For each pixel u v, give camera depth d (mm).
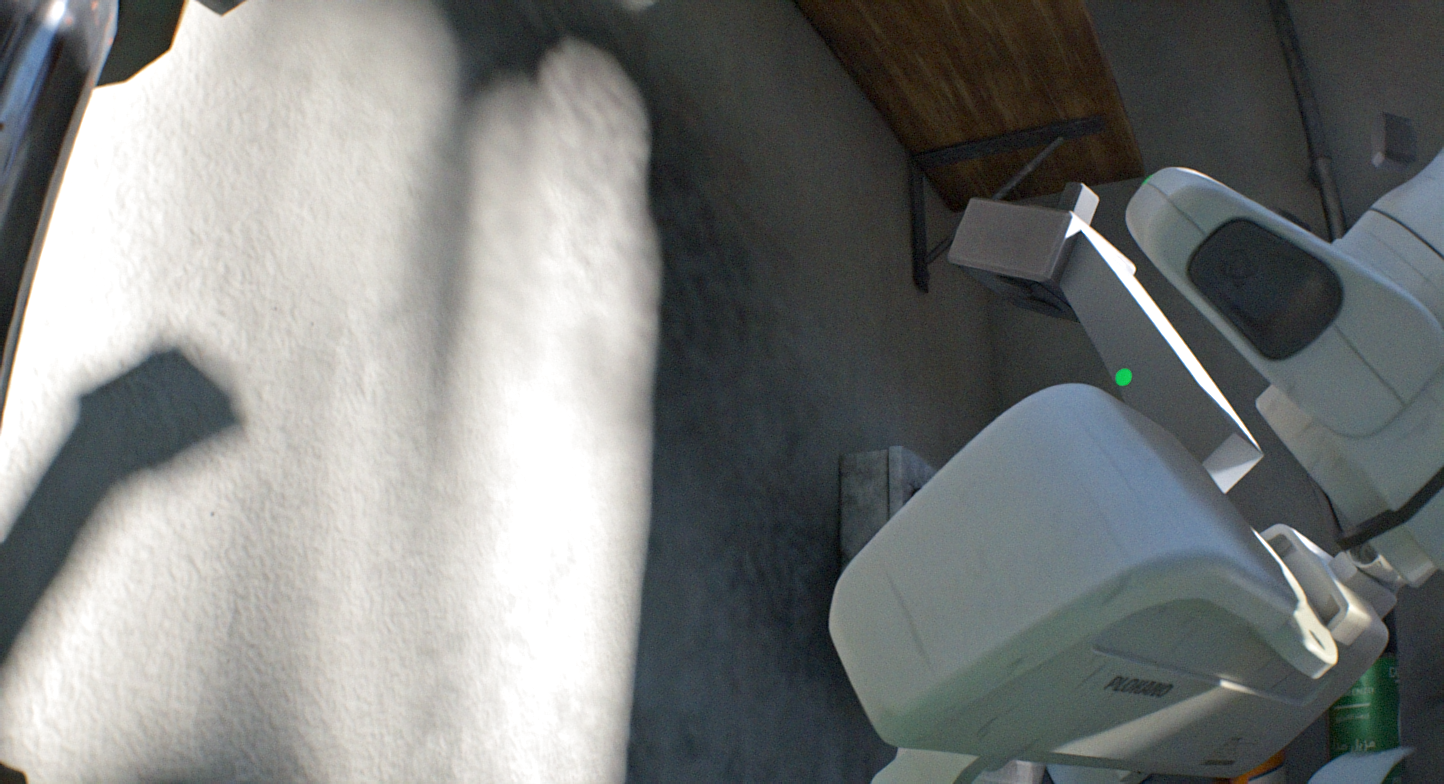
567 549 444
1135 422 214
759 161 664
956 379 994
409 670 355
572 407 460
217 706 282
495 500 408
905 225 916
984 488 202
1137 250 1086
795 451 656
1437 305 192
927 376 914
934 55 806
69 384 251
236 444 302
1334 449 214
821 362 710
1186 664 236
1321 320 199
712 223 595
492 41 436
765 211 662
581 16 500
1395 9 999
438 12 405
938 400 934
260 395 313
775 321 654
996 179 986
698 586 535
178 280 288
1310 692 294
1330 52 1029
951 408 967
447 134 405
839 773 656
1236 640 238
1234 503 971
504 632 402
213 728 279
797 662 621
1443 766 804
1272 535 277
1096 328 293
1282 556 279
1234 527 207
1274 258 201
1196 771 294
